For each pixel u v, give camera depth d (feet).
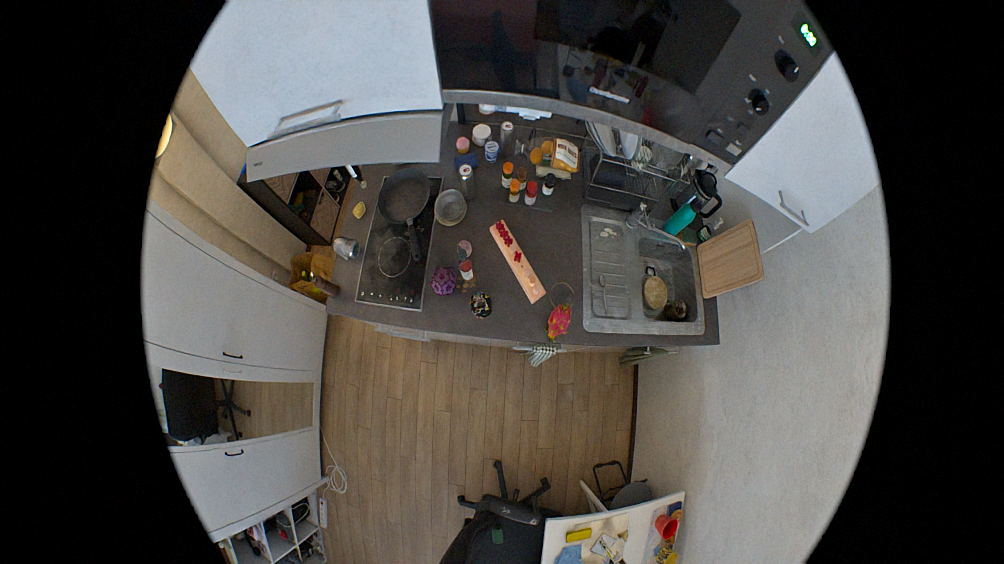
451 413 5.300
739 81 0.699
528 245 3.220
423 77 1.019
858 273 0.708
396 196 3.214
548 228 3.303
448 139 3.555
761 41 0.440
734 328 2.832
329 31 0.651
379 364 5.395
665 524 2.557
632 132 1.223
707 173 2.865
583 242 3.291
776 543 0.866
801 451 1.143
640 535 2.764
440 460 4.993
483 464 5.064
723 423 2.695
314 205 5.045
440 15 0.730
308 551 3.246
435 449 5.049
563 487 5.037
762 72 0.575
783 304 1.918
